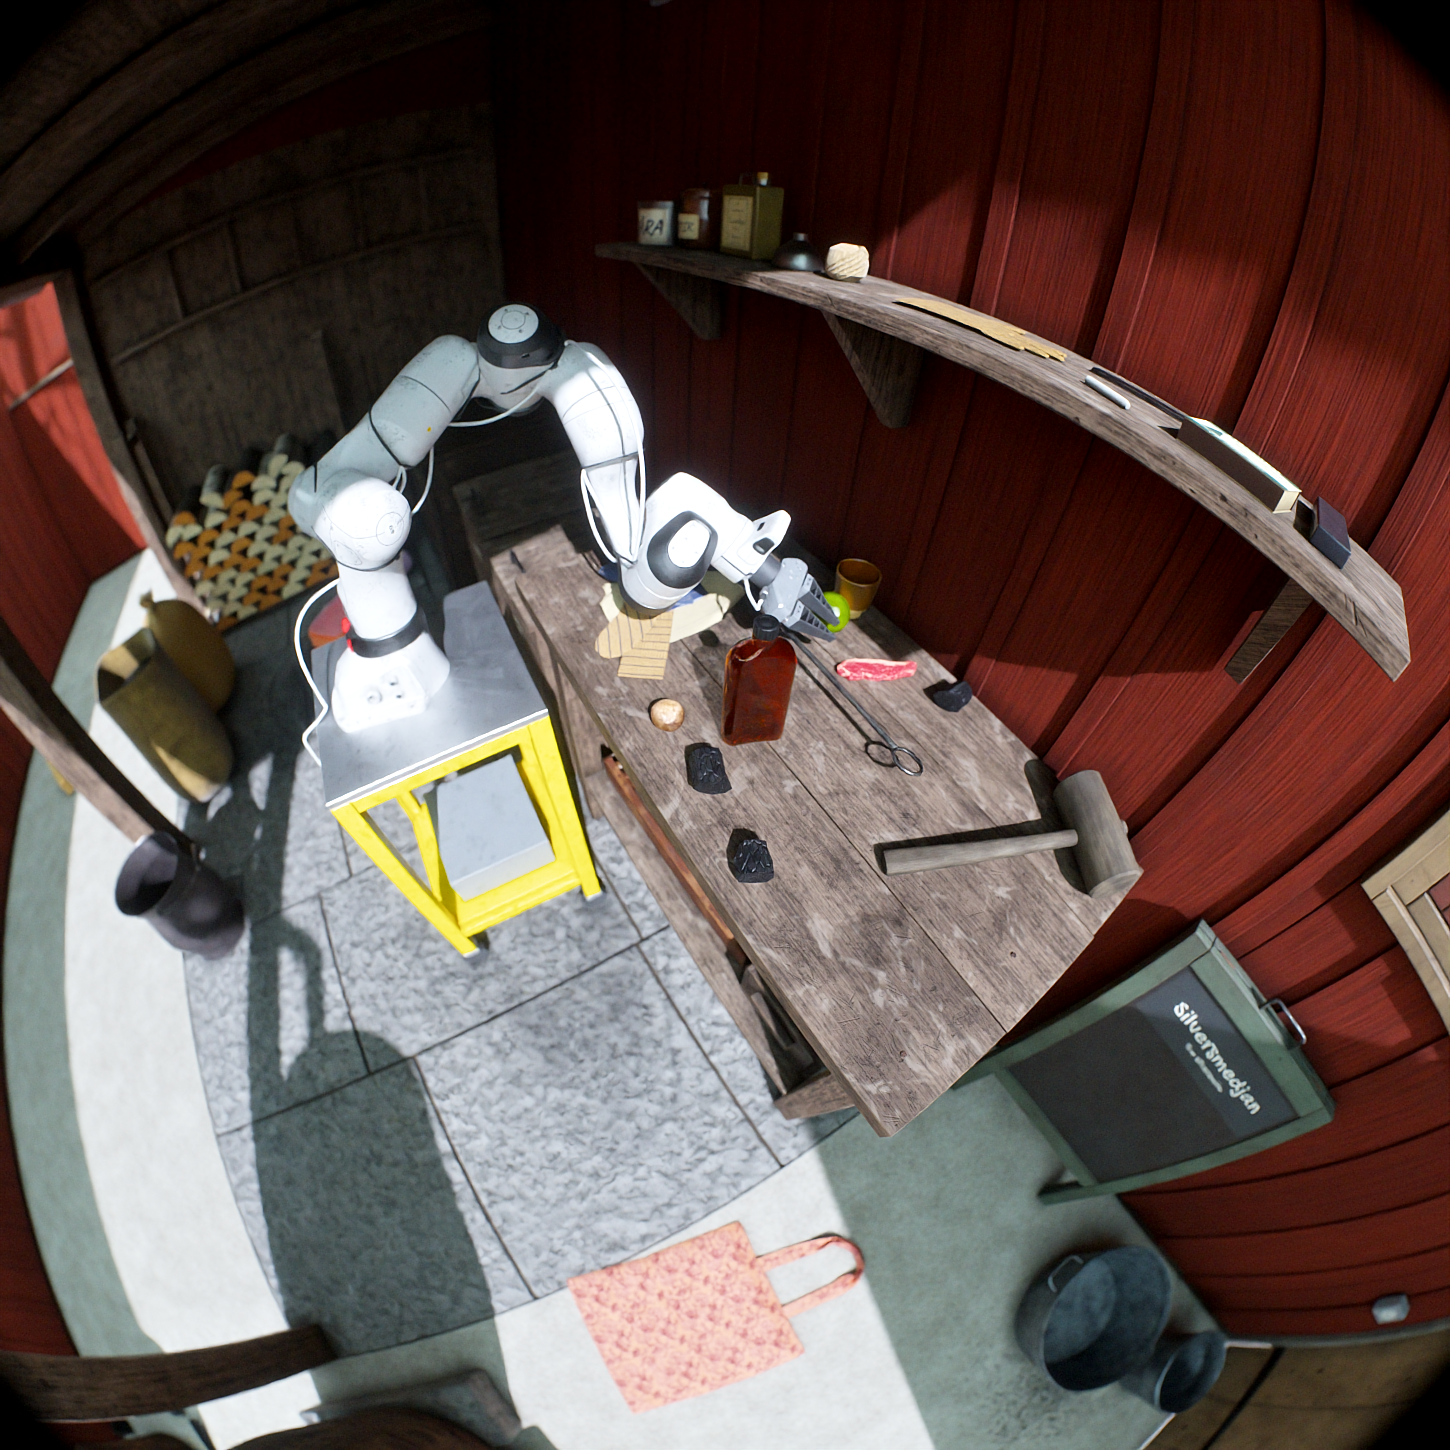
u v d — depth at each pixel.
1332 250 0.205
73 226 0.610
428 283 1.917
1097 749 0.779
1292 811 0.505
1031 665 0.838
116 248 0.867
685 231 0.805
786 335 0.958
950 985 0.633
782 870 0.727
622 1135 1.135
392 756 0.823
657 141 0.929
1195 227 0.328
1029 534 0.737
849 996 0.626
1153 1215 0.862
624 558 0.823
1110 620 0.683
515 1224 0.970
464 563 1.945
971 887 0.717
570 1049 1.256
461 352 0.670
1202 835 0.646
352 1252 0.842
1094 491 0.624
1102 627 0.699
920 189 0.581
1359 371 0.256
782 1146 1.134
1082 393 0.402
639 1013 1.326
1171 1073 0.699
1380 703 0.363
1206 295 0.368
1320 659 0.421
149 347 1.281
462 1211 0.971
